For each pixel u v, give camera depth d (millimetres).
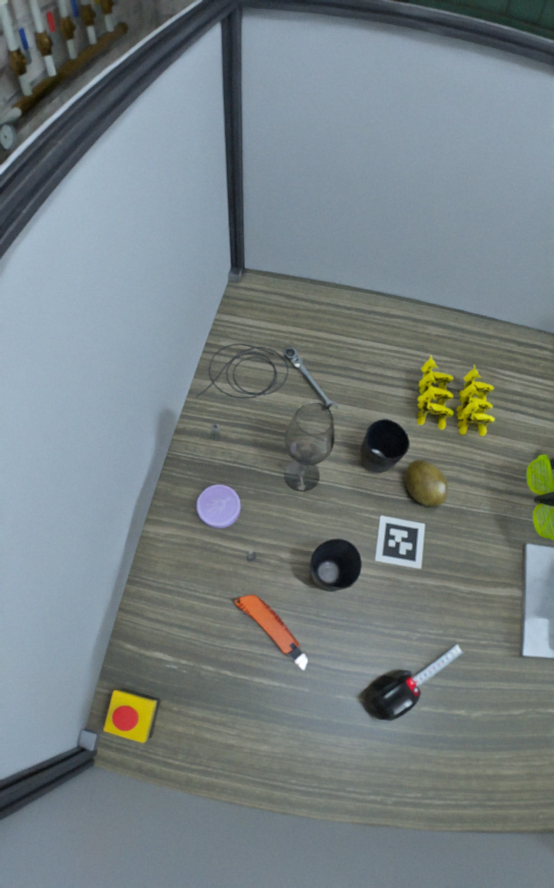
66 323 437
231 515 828
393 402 972
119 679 701
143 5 1301
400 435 842
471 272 997
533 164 728
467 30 541
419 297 1105
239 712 688
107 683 697
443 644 748
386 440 884
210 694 700
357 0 535
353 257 1041
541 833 584
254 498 862
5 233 276
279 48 648
